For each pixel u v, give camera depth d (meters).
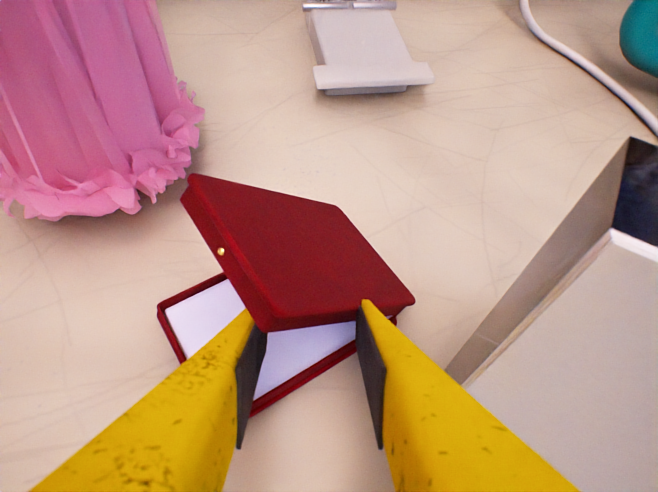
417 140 0.267
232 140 0.256
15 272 0.199
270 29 0.321
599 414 0.105
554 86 0.308
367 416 0.176
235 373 0.098
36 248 0.207
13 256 0.204
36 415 0.167
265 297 0.123
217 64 0.294
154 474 0.059
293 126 0.266
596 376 0.095
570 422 0.113
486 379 0.118
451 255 0.222
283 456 0.166
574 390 0.103
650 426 0.099
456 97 0.293
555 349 0.096
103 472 0.059
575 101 0.301
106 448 0.064
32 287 0.196
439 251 0.223
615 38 0.351
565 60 0.328
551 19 0.360
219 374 0.091
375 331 0.122
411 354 0.104
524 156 0.266
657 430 0.099
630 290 0.075
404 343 0.111
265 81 0.288
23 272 0.200
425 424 0.073
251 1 0.341
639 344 0.083
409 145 0.264
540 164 0.263
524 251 0.227
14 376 0.174
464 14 0.353
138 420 0.072
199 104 0.271
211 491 0.075
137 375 0.178
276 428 0.171
